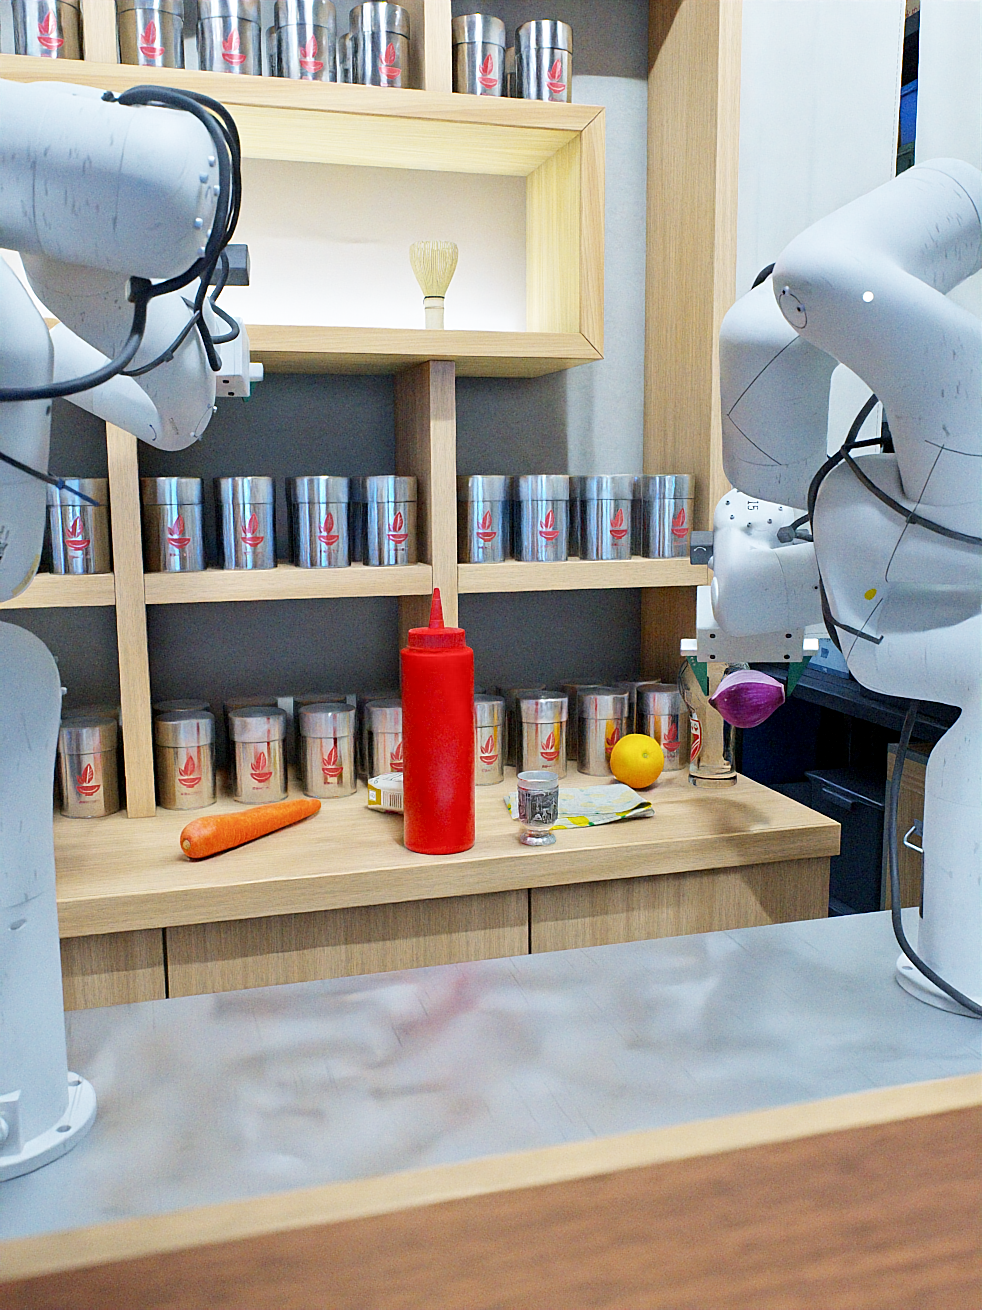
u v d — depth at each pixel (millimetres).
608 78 1550
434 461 1347
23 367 592
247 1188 658
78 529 1257
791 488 944
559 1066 792
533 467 1598
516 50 1342
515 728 1526
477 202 1468
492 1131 714
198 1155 690
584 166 1295
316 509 1323
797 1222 222
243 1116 733
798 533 1083
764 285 882
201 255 646
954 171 778
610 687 1520
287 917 1131
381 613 1567
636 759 1387
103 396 943
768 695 1296
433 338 1275
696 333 1462
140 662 1287
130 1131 717
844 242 737
